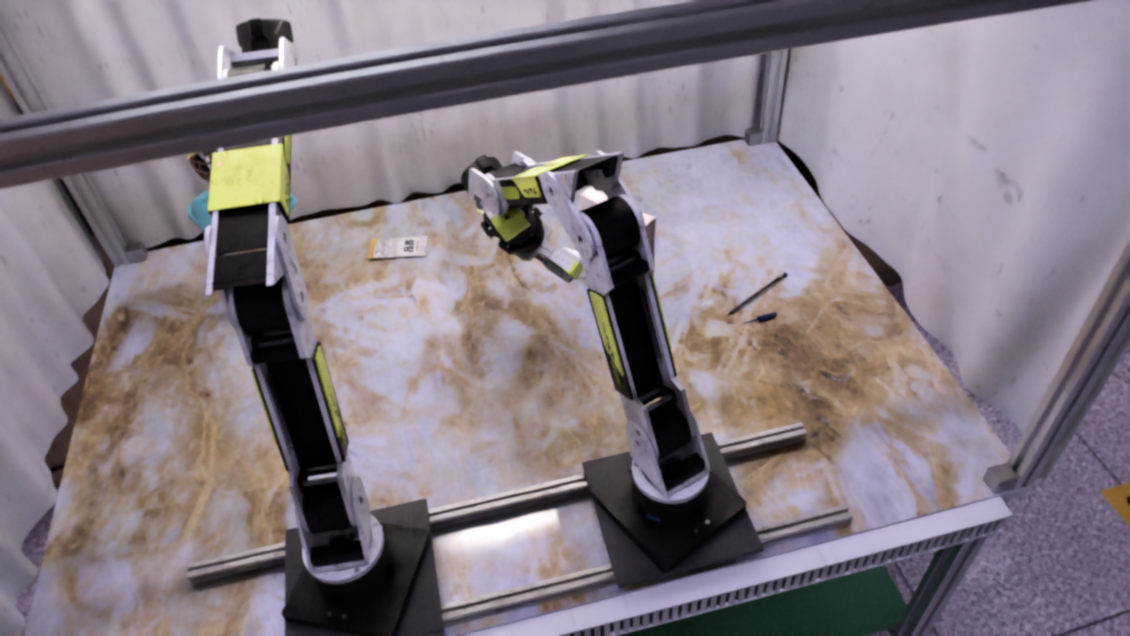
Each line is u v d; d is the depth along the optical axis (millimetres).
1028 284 1016
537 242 1172
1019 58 959
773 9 501
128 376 1304
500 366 1274
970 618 1686
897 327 1283
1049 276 985
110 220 1456
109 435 1219
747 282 1375
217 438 1204
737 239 1455
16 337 1182
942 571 1255
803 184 1558
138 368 1315
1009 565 1763
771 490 1088
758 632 1463
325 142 1482
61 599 1031
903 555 1049
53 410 1211
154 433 1217
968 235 1127
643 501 992
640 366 958
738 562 1018
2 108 1240
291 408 882
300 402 880
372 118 488
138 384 1290
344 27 1339
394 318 1363
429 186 1594
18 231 1205
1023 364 1082
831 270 1384
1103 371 924
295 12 1310
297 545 1040
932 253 1215
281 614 959
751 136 1641
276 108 470
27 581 1045
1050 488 1890
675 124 1630
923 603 1337
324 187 1551
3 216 1169
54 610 1020
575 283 1398
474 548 1053
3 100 1257
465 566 1036
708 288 1370
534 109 1538
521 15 1404
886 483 1085
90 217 1421
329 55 1380
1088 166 881
